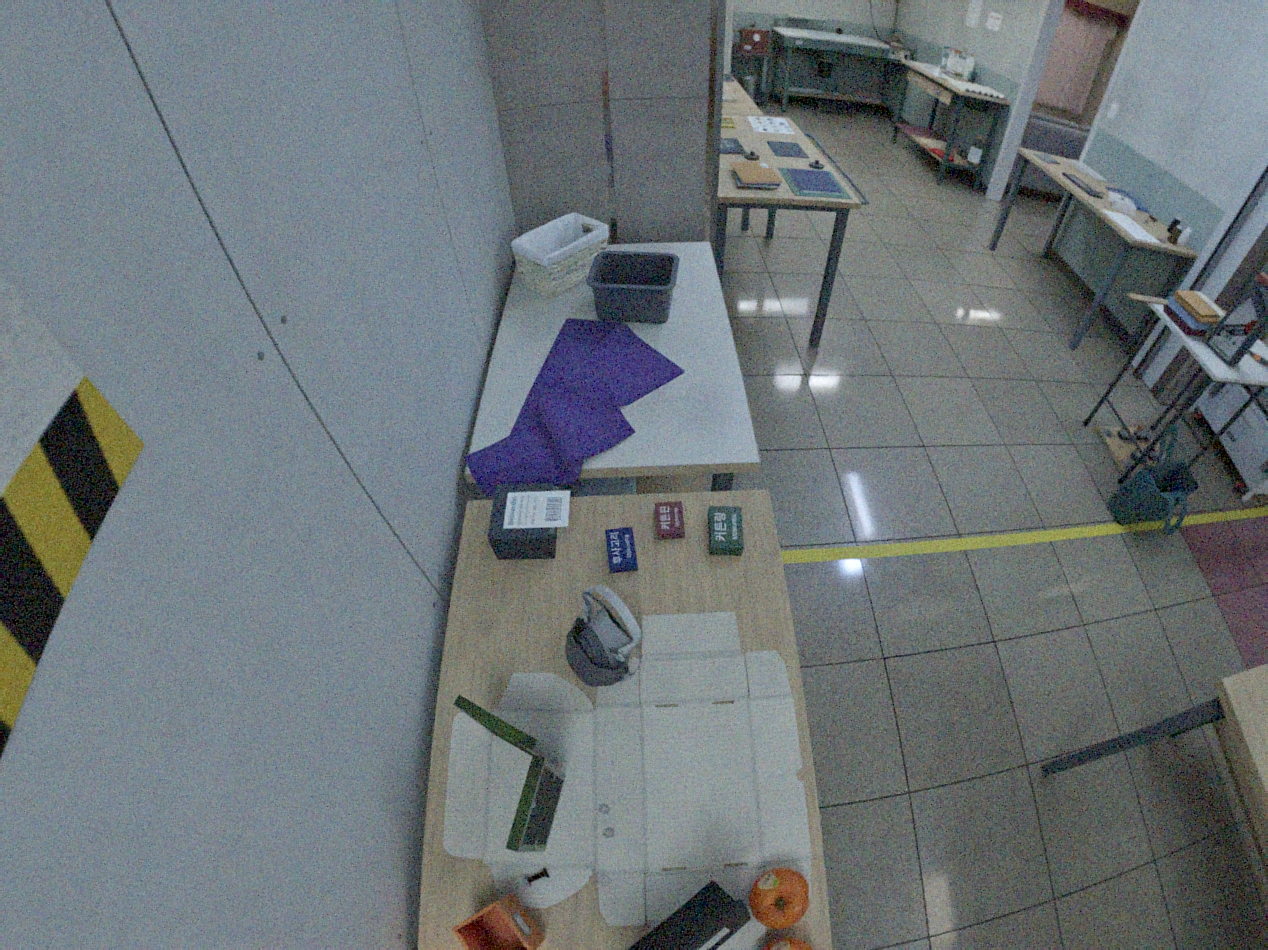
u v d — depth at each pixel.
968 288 2.887
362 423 0.698
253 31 0.366
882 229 3.307
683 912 0.615
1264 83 1.312
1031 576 1.742
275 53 0.408
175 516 0.352
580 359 1.275
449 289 1.048
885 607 1.716
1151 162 2.086
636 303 1.306
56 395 0.235
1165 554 1.740
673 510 1.018
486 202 1.293
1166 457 1.709
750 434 1.125
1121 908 1.017
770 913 0.569
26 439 0.214
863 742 1.454
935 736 1.441
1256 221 1.497
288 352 0.518
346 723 0.592
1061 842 1.178
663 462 1.086
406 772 0.736
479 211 1.235
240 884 0.344
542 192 1.558
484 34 1.144
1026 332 2.636
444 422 1.031
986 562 1.792
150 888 0.251
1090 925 1.010
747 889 0.642
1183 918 0.950
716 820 0.707
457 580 0.962
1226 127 1.565
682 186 1.557
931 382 2.369
